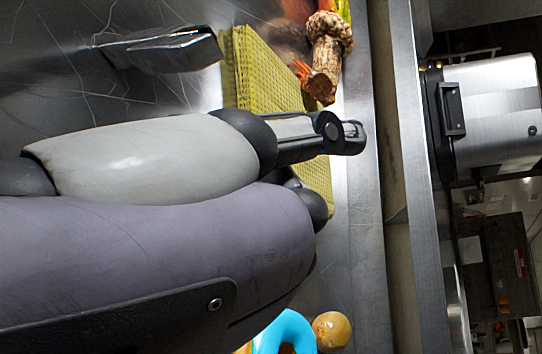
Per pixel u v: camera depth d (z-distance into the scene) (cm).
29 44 15.6
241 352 24.0
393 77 64.3
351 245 54.2
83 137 5.3
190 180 6.0
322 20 45.0
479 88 58.5
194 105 24.8
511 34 311.4
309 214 8.8
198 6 26.8
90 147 5.2
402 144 43.7
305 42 47.3
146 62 17.0
